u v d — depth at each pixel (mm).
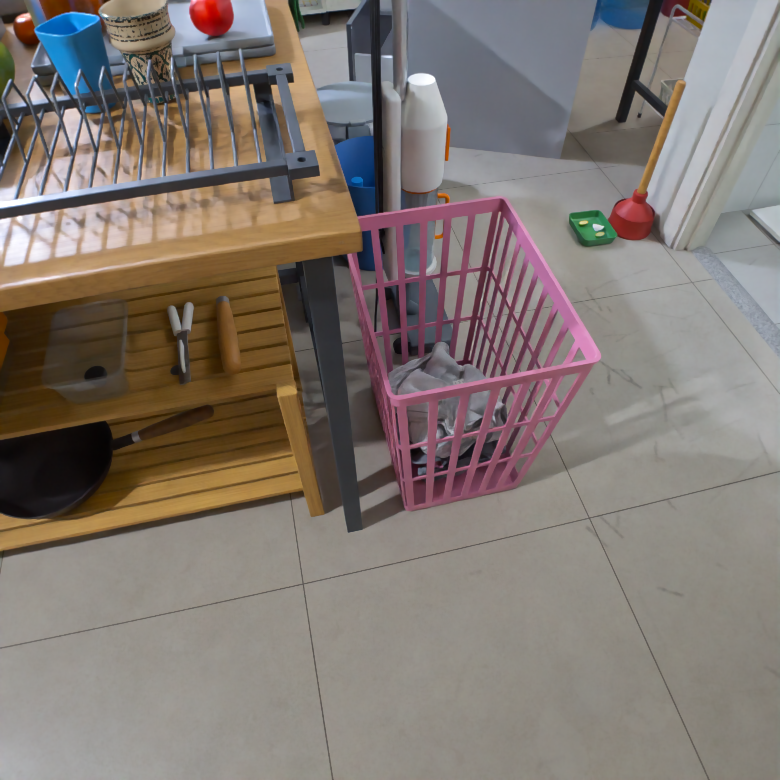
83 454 1211
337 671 1018
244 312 987
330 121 1588
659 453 1283
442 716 973
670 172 1655
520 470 1203
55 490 1160
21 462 1181
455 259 1686
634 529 1174
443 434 1167
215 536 1175
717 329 1510
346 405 831
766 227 1750
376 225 1079
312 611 1082
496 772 921
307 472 1052
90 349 940
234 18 849
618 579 1112
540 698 987
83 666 1023
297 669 1020
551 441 1305
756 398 1372
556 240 1736
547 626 1061
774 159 1686
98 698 991
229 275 1044
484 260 1199
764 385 1396
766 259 1681
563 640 1045
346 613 1080
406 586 1110
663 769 918
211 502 1144
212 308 993
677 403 1365
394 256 1297
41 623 1069
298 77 763
